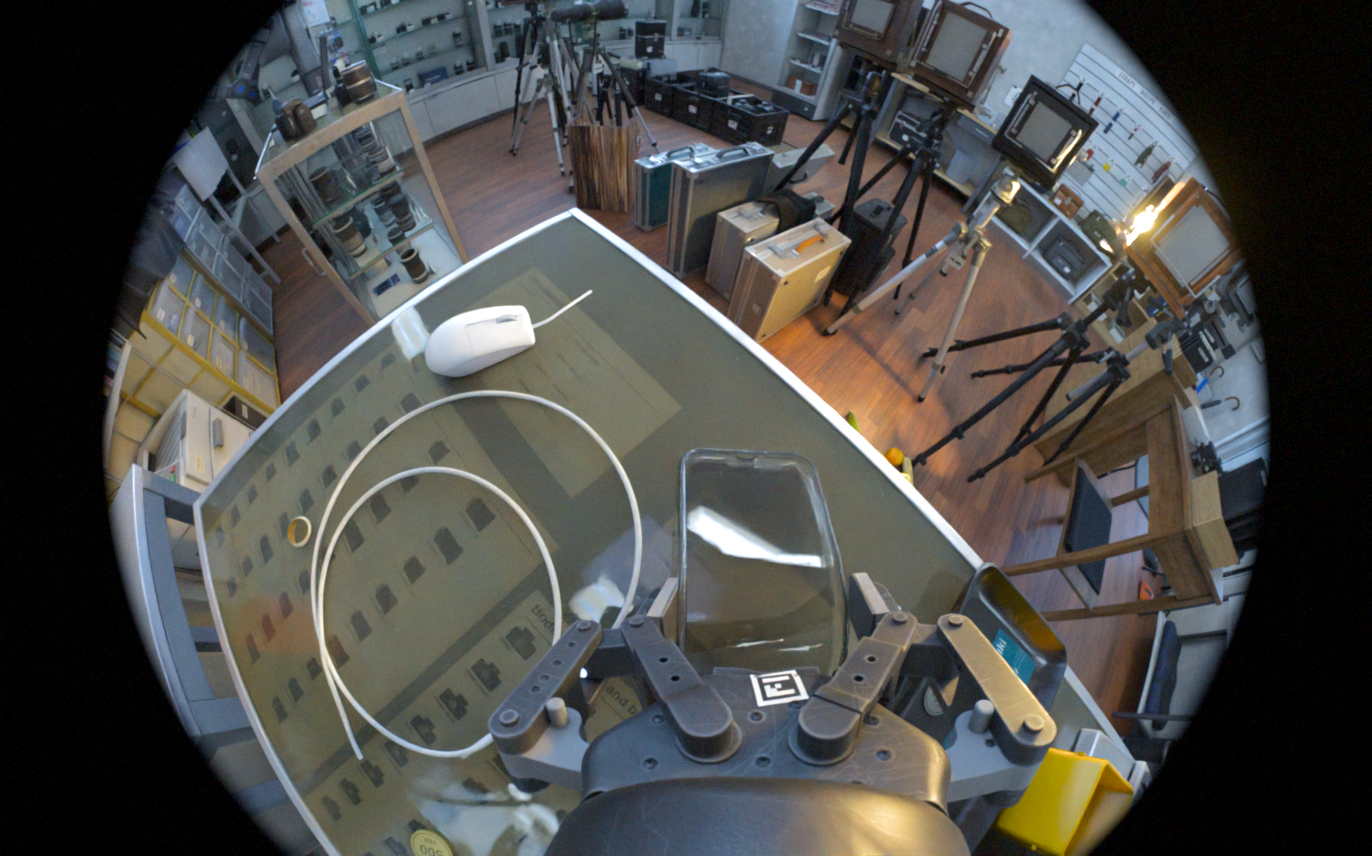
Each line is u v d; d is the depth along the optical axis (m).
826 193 2.071
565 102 1.616
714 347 0.238
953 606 0.177
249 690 0.099
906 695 0.144
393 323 0.224
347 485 0.171
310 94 0.927
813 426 0.220
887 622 0.099
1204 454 0.414
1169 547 0.434
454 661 0.143
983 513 1.195
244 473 0.158
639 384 0.220
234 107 0.698
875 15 0.580
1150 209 0.351
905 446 1.286
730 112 2.134
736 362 0.234
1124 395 0.870
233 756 0.315
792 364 1.389
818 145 1.158
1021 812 0.090
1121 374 0.708
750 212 1.239
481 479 0.179
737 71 3.247
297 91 1.075
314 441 0.178
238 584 0.126
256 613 0.123
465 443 0.192
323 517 0.155
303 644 0.125
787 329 1.466
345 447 0.180
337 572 0.149
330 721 0.110
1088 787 0.067
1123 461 0.970
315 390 0.194
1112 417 0.954
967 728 0.055
